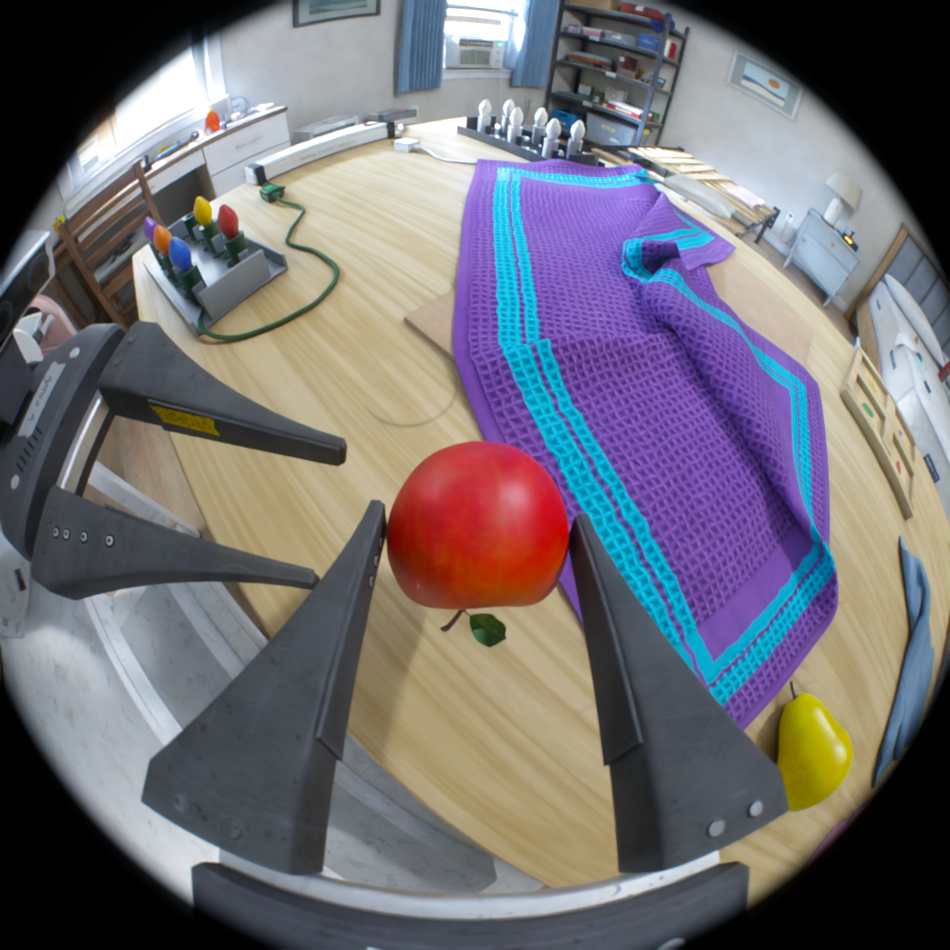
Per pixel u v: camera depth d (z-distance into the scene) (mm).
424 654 178
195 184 1197
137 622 566
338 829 448
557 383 237
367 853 428
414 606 188
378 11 754
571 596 191
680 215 399
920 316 859
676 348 255
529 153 424
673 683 70
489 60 1506
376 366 248
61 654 202
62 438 77
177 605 600
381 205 350
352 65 1129
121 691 211
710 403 245
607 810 141
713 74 1093
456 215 341
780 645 177
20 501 55
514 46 1469
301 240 319
